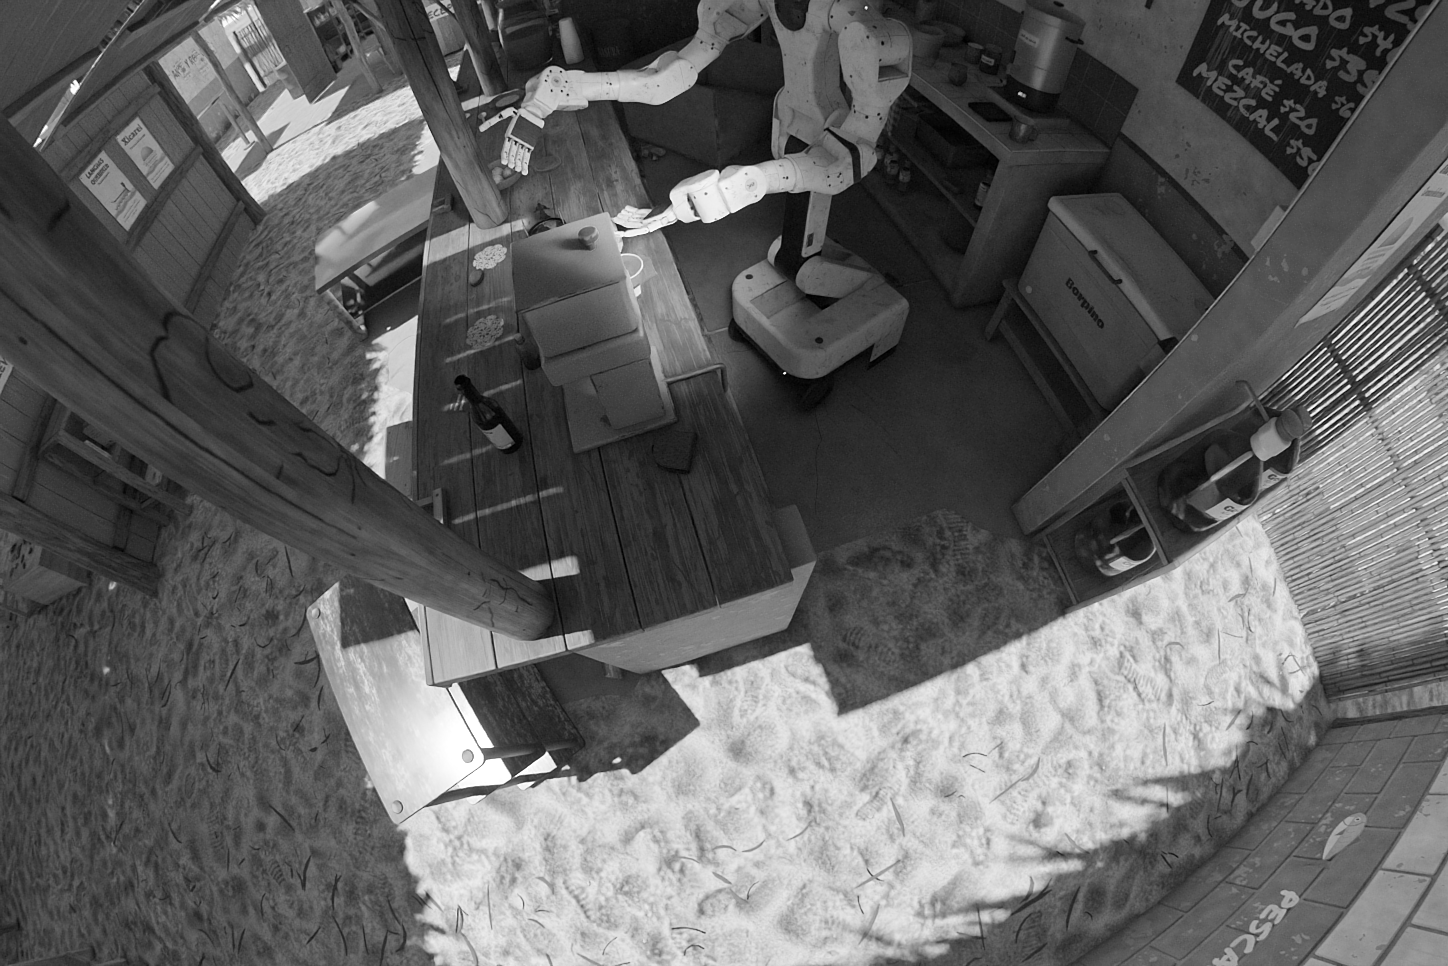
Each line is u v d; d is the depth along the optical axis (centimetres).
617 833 144.5
